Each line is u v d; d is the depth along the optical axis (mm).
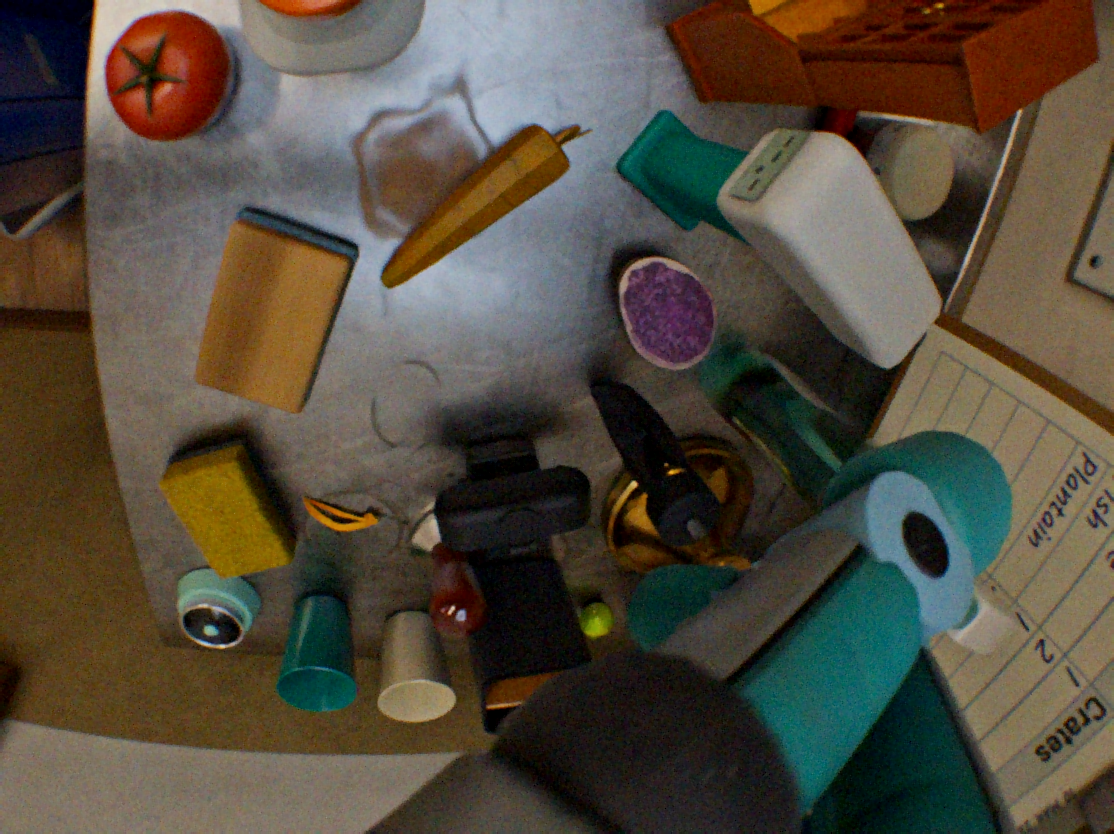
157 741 371
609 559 463
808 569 50
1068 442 223
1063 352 255
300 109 240
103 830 287
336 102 243
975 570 61
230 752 389
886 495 57
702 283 320
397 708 405
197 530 319
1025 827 199
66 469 599
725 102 287
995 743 233
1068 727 195
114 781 325
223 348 268
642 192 302
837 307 200
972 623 180
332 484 361
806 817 93
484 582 413
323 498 365
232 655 472
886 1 193
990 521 61
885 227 179
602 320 346
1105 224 215
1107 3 187
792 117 300
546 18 244
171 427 309
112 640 433
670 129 281
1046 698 211
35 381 733
